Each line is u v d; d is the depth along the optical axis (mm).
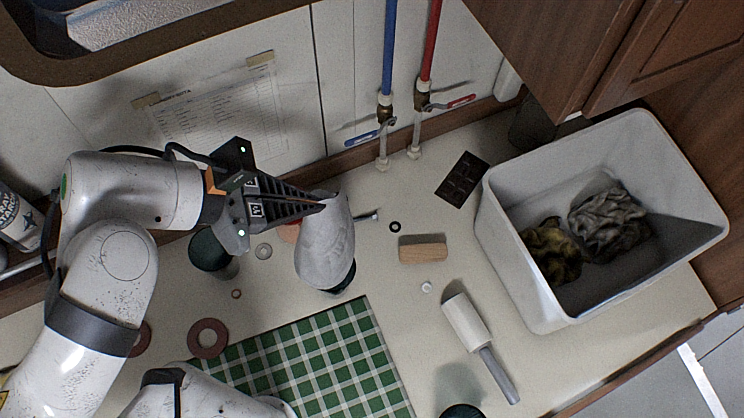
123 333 394
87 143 692
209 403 596
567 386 911
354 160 1063
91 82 606
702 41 594
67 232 462
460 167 1095
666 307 978
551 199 1072
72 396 379
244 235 554
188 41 619
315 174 1042
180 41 612
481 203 922
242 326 948
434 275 1000
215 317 954
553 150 910
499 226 879
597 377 918
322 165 1023
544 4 579
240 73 719
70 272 383
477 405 896
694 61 639
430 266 1008
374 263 1008
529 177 968
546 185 1050
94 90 619
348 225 794
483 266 1010
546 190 1075
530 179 979
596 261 1002
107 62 584
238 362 917
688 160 938
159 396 590
